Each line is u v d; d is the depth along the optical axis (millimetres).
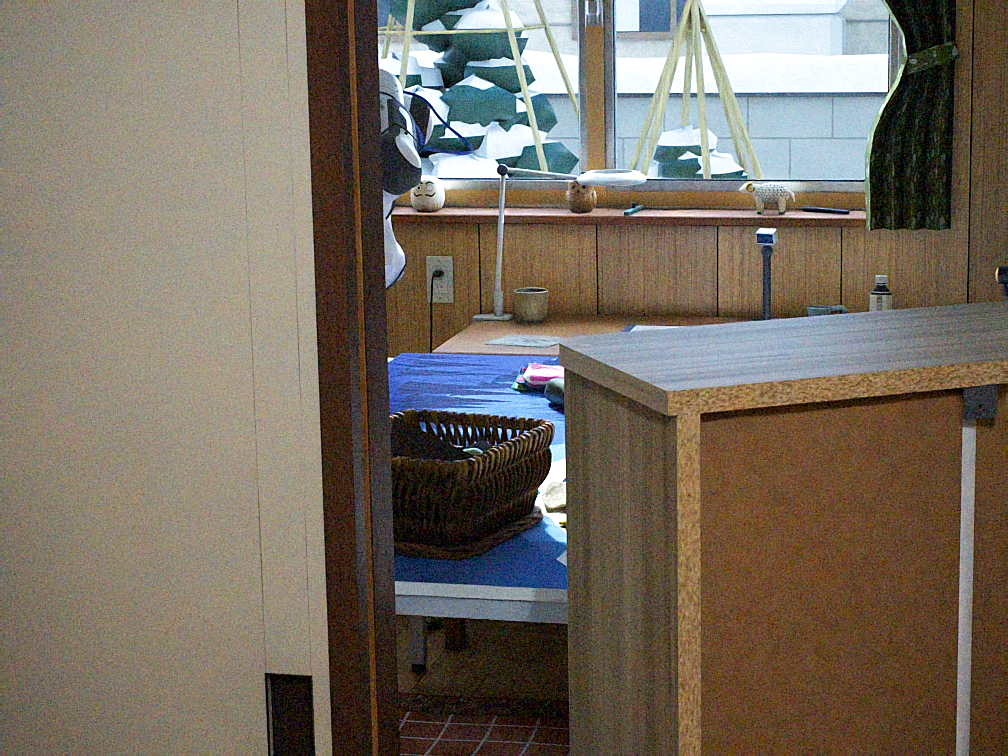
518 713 4958
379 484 2142
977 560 2334
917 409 2277
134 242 2077
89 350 2109
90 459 2131
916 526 2301
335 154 2011
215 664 2141
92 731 2187
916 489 2293
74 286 2100
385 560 2169
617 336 2459
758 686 2269
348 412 2056
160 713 2165
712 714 2256
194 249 2064
